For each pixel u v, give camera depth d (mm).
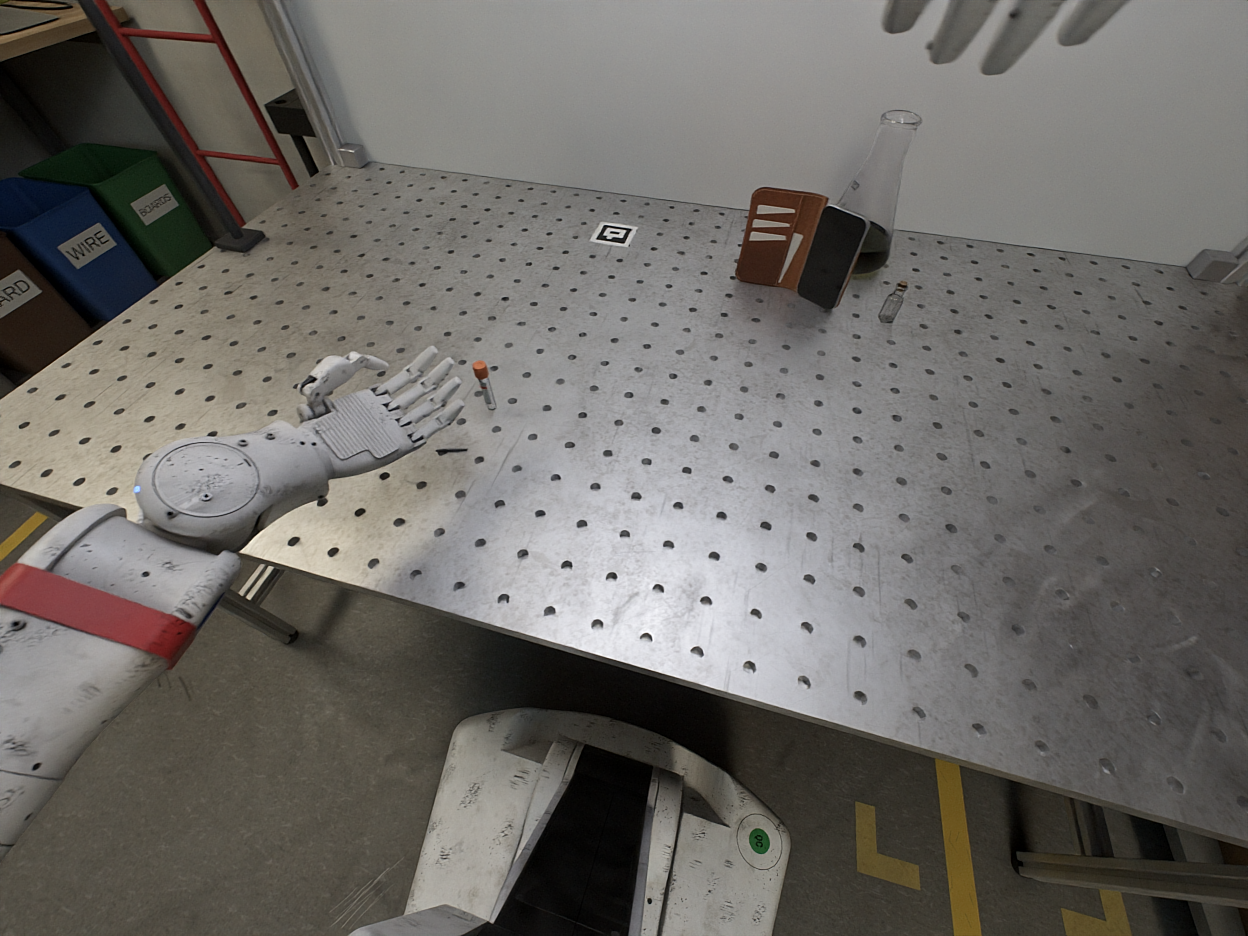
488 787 756
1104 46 687
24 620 282
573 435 641
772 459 617
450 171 1088
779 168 911
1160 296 813
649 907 624
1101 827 853
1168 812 403
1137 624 493
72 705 286
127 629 306
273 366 720
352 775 1087
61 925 945
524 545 548
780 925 941
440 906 372
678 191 991
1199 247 835
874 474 603
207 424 654
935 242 913
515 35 860
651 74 851
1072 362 720
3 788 260
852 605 506
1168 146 748
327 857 1004
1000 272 855
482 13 848
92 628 297
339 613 1303
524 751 796
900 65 758
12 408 673
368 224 958
